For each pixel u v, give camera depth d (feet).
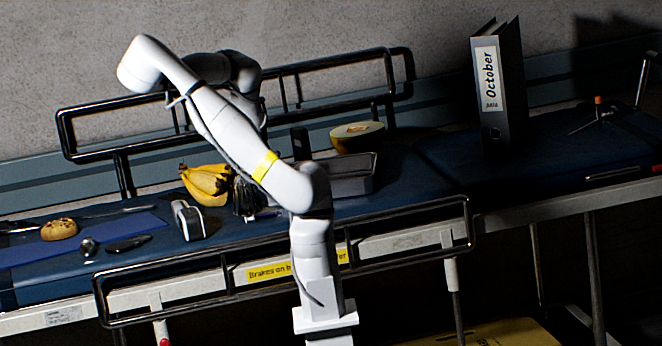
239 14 14.196
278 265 12.444
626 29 15.064
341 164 13.518
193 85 10.463
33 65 13.943
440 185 12.806
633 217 15.745
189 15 14.100
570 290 15.861
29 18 13.800
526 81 14.937
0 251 12.883
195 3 14.076
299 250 10.634
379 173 13.431
